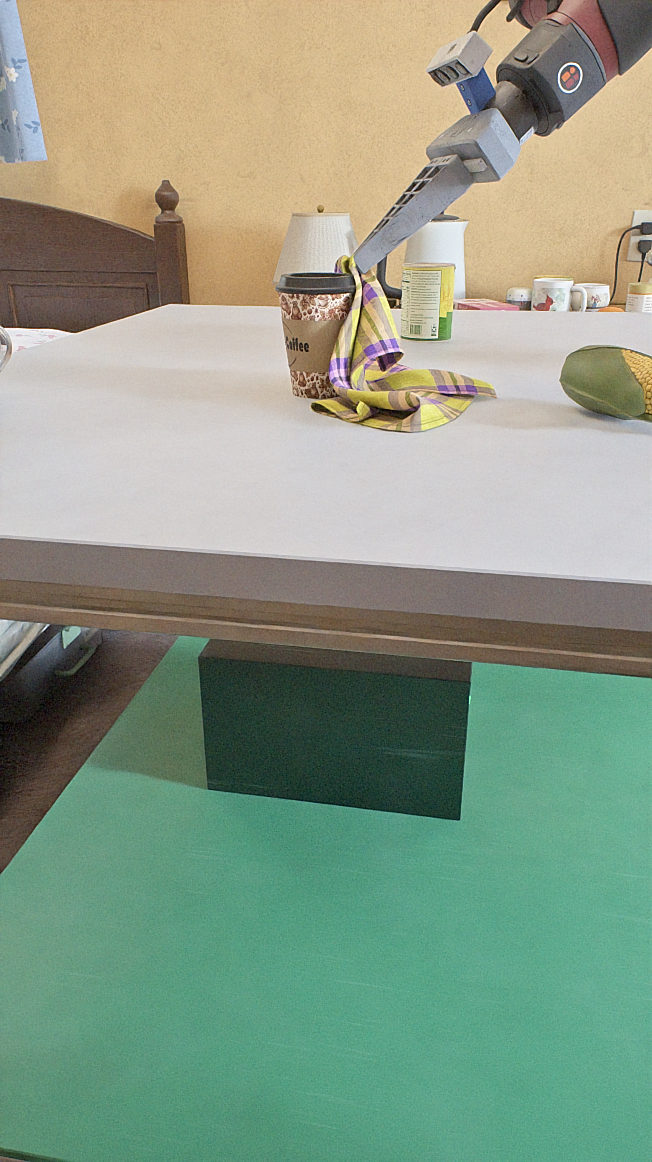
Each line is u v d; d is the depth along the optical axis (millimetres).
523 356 1099
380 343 829
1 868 1453
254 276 2260
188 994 952
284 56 2043
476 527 528
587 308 1975
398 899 1079
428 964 988
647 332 1284
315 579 489
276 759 1230
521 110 802
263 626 521
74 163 2227
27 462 662
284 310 844
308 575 489
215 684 1197
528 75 780
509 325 1367
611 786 1285
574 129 1997
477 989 957
